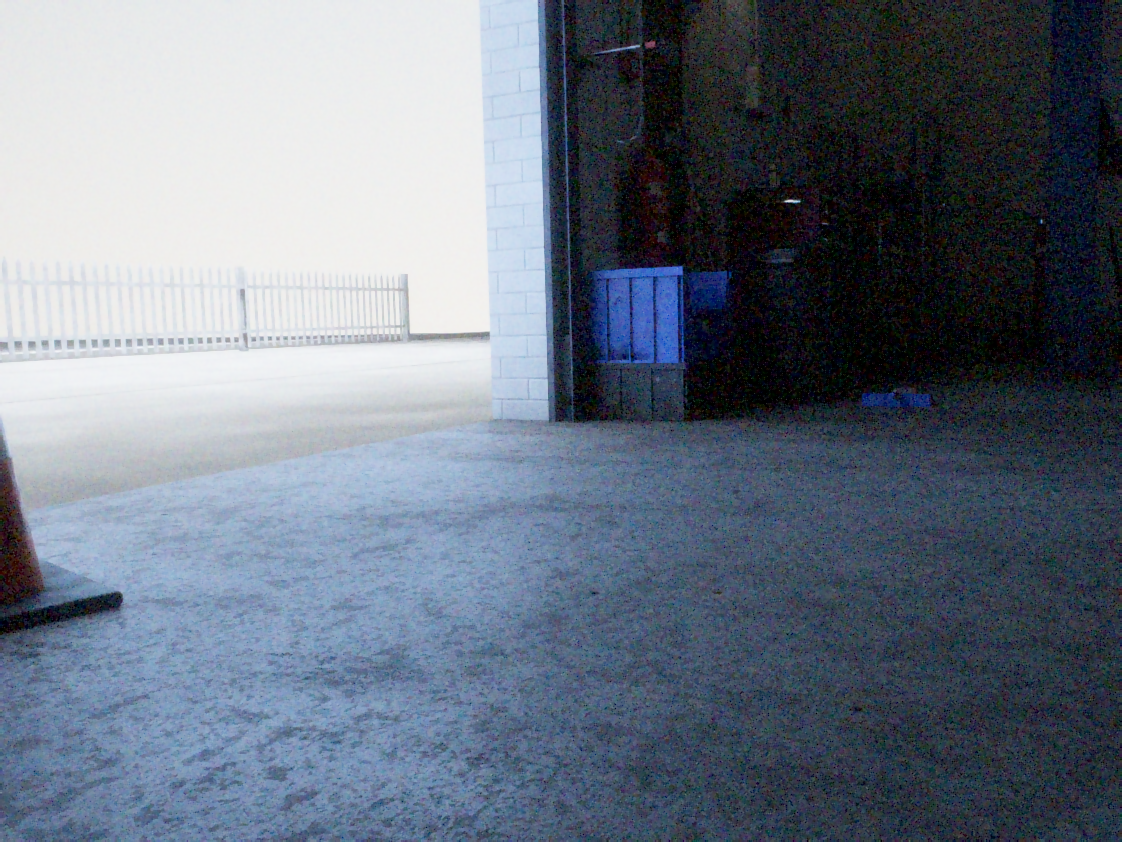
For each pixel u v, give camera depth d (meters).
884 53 8.567
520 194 3.373
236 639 1.138
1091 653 1.023
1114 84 7.785
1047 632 1.092
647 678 0.984
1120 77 7.761
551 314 3.367
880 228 7.171
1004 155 8.210
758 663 1.018
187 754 0.836
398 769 0.798
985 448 2.516
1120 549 1.451
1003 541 1.518
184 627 1.189
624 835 0.688
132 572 1.462
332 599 1.293
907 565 1.391
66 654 1.101
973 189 8.350
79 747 0.855
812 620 1.155
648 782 0.765
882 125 8.633
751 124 5.337
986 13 8.158
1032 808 0.711
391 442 2.952
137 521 1.846
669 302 3.282
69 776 0.800
